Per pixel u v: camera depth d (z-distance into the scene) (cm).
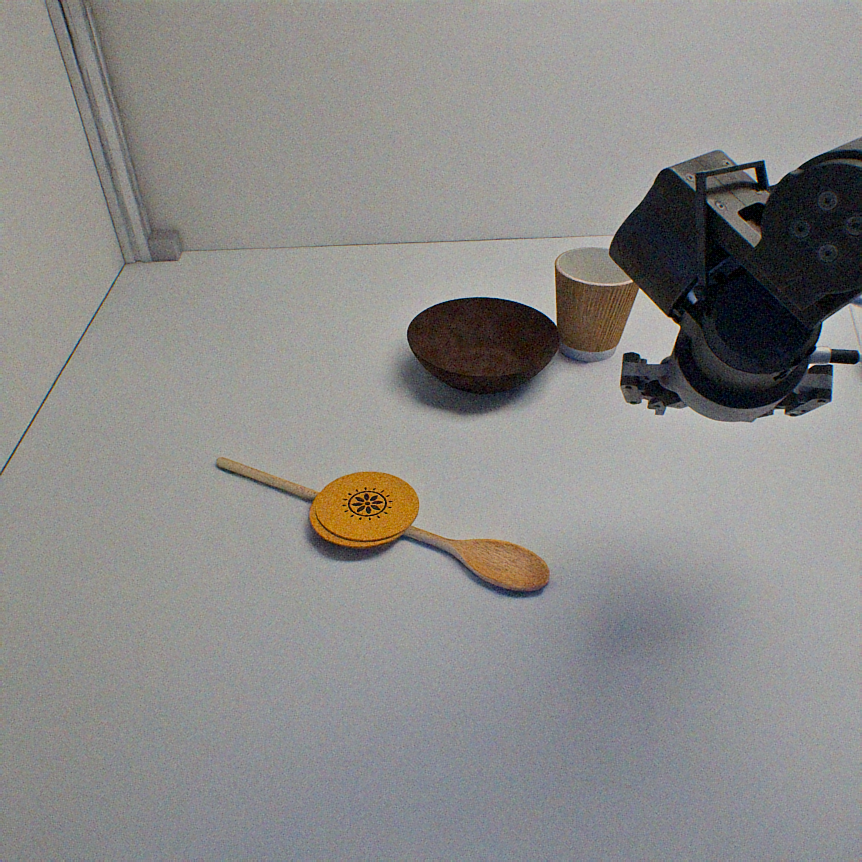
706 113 103.8
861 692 50.4
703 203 34.2
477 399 78.5
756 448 71.8
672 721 48.6
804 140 107.7
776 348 35.4
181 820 43.5
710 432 73.9
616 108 102.1
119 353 86.0
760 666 52.0
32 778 45.6
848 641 53.7
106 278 98.4
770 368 35.8
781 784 45.3
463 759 46.5
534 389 80.1
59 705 49.6
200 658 52.5
